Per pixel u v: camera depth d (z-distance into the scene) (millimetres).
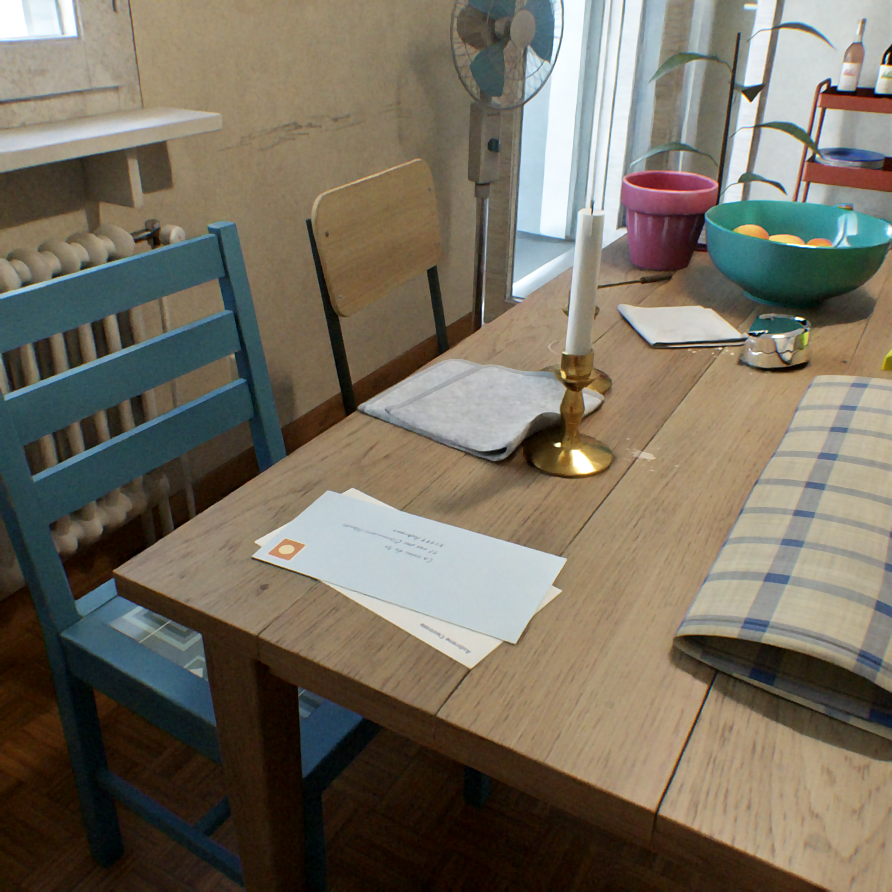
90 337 1562
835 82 3691
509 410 905
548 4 2225
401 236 1591
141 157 1711
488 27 2169
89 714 1143
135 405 1748
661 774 512
